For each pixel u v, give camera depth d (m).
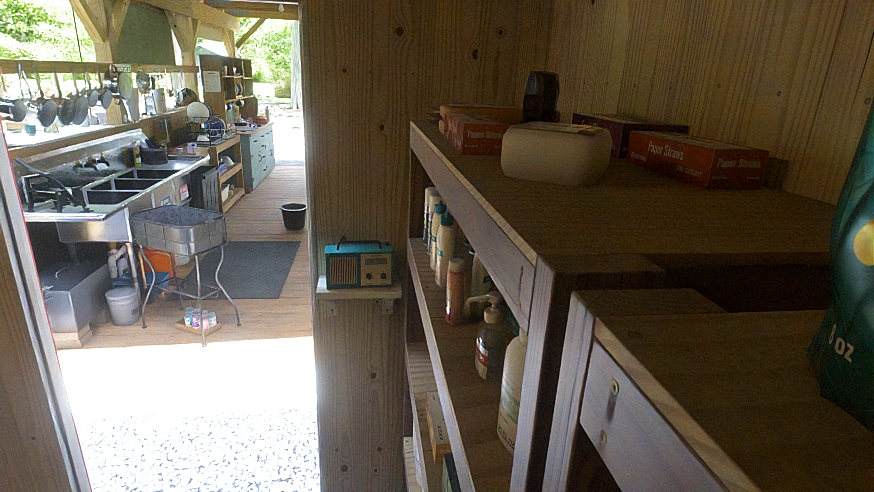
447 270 1.176
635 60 1.071
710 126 0.839
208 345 3.380
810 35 0.645
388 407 1.947
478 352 0.837
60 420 1.799
